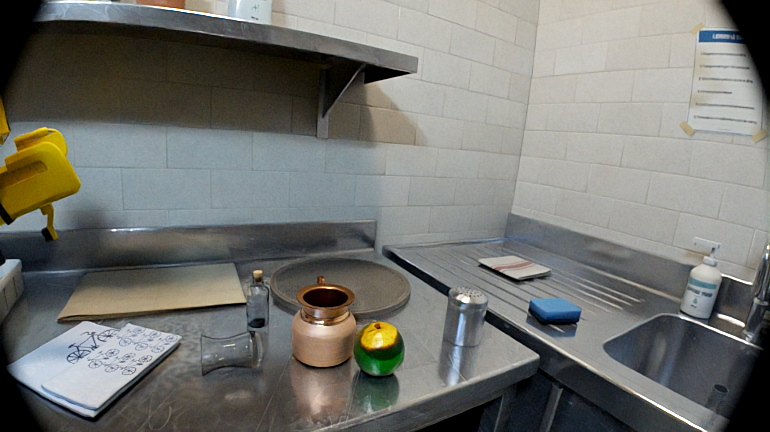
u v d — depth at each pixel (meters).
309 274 0.860
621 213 1.059
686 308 0.804
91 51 0.676
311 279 0.828
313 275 0.845
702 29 0.806
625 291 0.941
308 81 0.929
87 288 0.656
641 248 1.007
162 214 0.829
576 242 1.179
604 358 0.599
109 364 0.443
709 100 0.819
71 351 0.460
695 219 0.873
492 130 1.292
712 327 0.731
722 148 0.803
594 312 0.785
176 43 0.758
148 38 0.718
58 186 0.390
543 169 1.307
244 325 0.618
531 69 1.322
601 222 1.118
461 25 1.123
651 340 0.803
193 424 0.385
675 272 0.906
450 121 1.189
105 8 0.480
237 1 0.650
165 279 0.753
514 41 1.250
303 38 0.645
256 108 0.881
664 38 0.906
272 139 0.919
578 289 0.926
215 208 0.889
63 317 0.542
